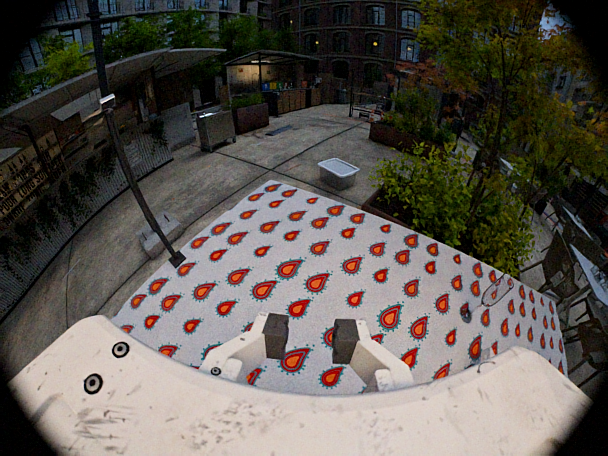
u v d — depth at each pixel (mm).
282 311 498
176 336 406
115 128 255
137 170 2671
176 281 544
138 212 2021
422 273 575
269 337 70
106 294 1077
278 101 5652
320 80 7754
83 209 1733
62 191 1182
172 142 3706
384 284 555
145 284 517
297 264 617
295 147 3368
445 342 385
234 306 501
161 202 2167
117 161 2172
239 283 559
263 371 370
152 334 391
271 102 5639
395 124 3551
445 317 445
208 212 1976
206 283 550
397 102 3016
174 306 476
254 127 4434
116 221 1887
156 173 2937
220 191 2287
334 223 761
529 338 264
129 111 3111
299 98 6529
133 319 409
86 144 2260
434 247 659
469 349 345
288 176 2527
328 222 765
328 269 603
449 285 527
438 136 2806
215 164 2938
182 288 527
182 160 3266
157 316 439
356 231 728
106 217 1968
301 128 4461
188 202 2133
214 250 653
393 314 478
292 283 565
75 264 1217
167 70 2684
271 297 529
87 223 1865
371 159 3039
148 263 1421
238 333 442
